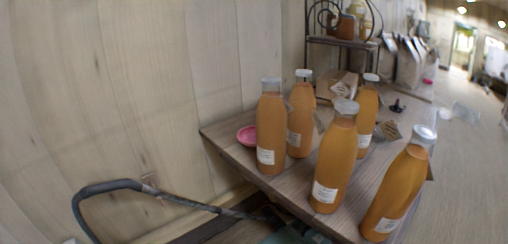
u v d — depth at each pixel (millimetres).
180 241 1005
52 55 397
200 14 694
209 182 1037
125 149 685
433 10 5068
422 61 1346
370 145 698
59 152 498
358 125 584
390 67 1294
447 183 1258
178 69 726
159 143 779
